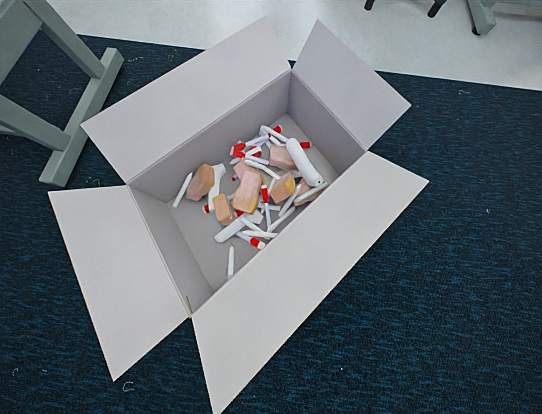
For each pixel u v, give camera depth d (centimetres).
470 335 44.0
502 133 61.0
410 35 74.1
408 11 78.5
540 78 68.3
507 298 46.5
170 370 41.3
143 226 34.7
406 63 69.6
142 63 67.9
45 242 49.0
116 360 22.6
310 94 46.2
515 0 71.0
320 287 27.3
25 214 51.1
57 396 39.7
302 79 46.0
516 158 58.3
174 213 51.0
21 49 41.4
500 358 42.8
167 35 72.3
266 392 40.4
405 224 51.7
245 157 51.1
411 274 47.8
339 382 41.1
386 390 40.8
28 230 49.8
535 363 42.6
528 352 43.2
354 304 45.6
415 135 60.3
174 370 41.3
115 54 63.0
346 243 29.9
